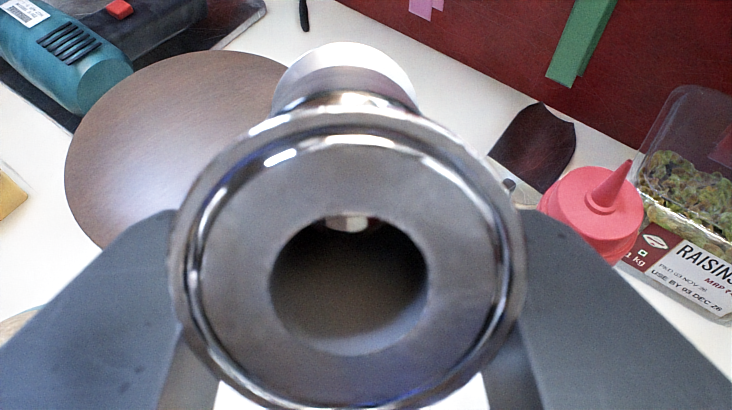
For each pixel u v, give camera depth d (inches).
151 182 13.96
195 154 14.32
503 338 3.04
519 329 2.94
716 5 14.19
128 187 13.96
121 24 19.66
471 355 3.11
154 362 2.70
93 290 3.09
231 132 14.72
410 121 2.55
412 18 21.59
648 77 17.03
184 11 20.96
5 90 20.94
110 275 3.19
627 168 9.34
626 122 18.83
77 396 2.54
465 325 2.98
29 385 2.58
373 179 2.64
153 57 21.73
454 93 20.92
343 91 3.85
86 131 15.23
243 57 16.79
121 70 18.92
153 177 14.02
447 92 20.95
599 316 3.02
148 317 2.94
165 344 2.79
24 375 2.63
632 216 10.30
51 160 19.16
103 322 2.91
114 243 3.43
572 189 10.61
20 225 17.76
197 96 15.41
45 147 19.47
